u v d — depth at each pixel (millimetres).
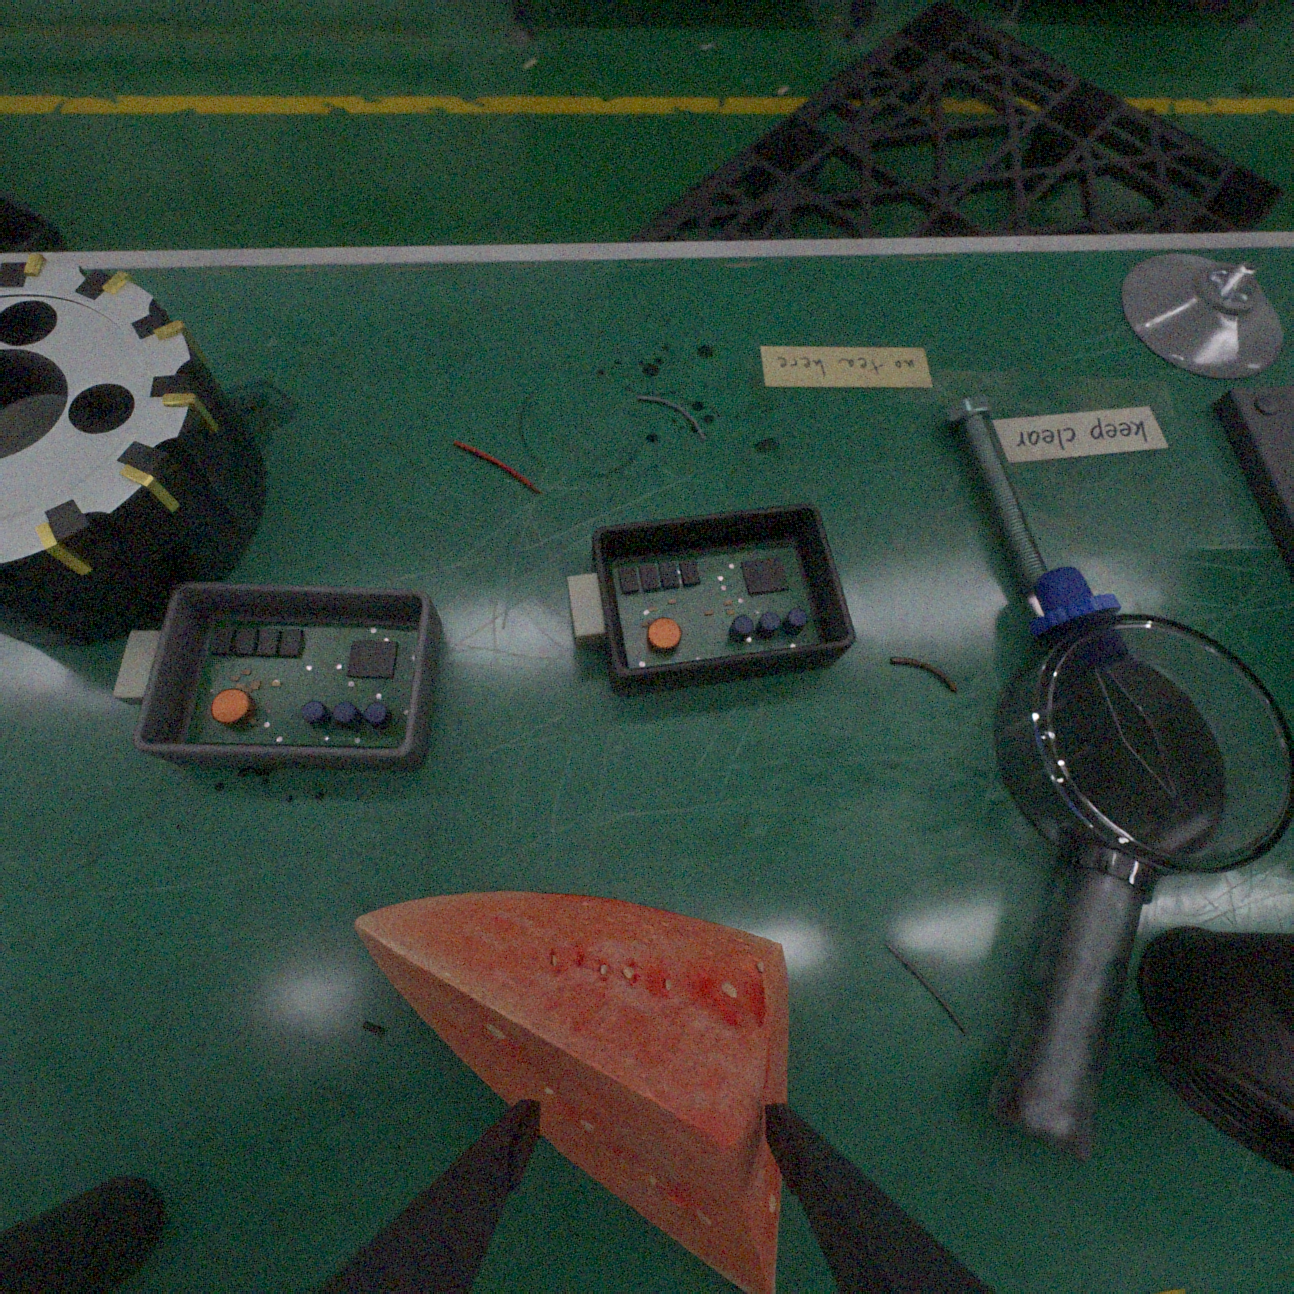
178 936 239
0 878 242
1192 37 1822
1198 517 325
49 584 232
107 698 266
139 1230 200
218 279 339
